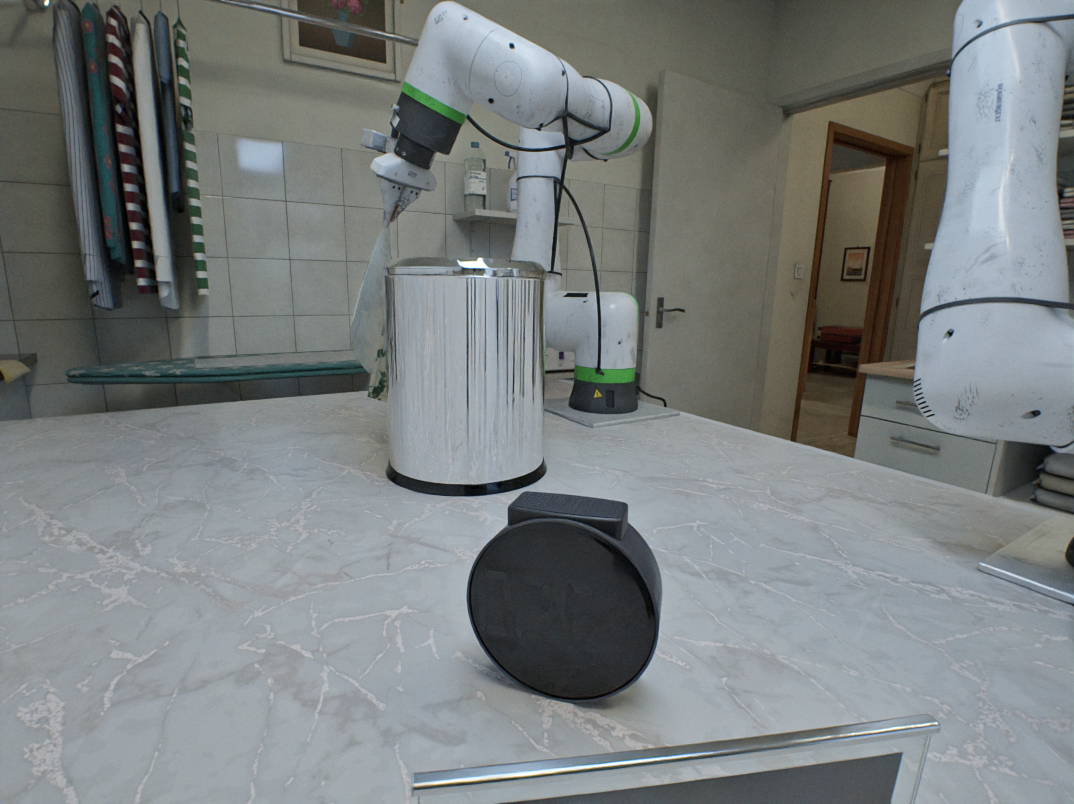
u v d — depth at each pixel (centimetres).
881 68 247.4
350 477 78.5
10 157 153.3
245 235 188.2
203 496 70.3
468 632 44.2
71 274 166.0
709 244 282.6
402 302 69.8
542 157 117.8
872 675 39.8
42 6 149.3
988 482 180.2
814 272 351.4
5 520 61.5
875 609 48.3
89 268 128.3
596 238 262.2
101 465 80.8
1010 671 40.2
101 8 156.6
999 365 50.0
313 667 39.6
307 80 188.0
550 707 36.4
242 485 74.4
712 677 39.5
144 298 177.0
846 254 760.8
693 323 287.7
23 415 160.7
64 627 42.9
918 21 233.4
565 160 106.2
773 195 302.5
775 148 295.9
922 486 79.6
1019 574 52.7
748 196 291.6
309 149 192.8
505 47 73.3
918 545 60.7
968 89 57.9
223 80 175.7
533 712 35.9
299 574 52.2
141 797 28.9
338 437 98.5
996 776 31.1
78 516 63.2
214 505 67.6
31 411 167.6
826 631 45.0
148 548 56.3
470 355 69.0
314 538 59.6
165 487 72.9
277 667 39.5
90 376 146.7
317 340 207.3
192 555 55.1
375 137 85.7
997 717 35.7
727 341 305.4
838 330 734.2
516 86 73.2
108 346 174.6
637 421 114.7
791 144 318.5
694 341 290.8
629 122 101.1
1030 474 195.3
